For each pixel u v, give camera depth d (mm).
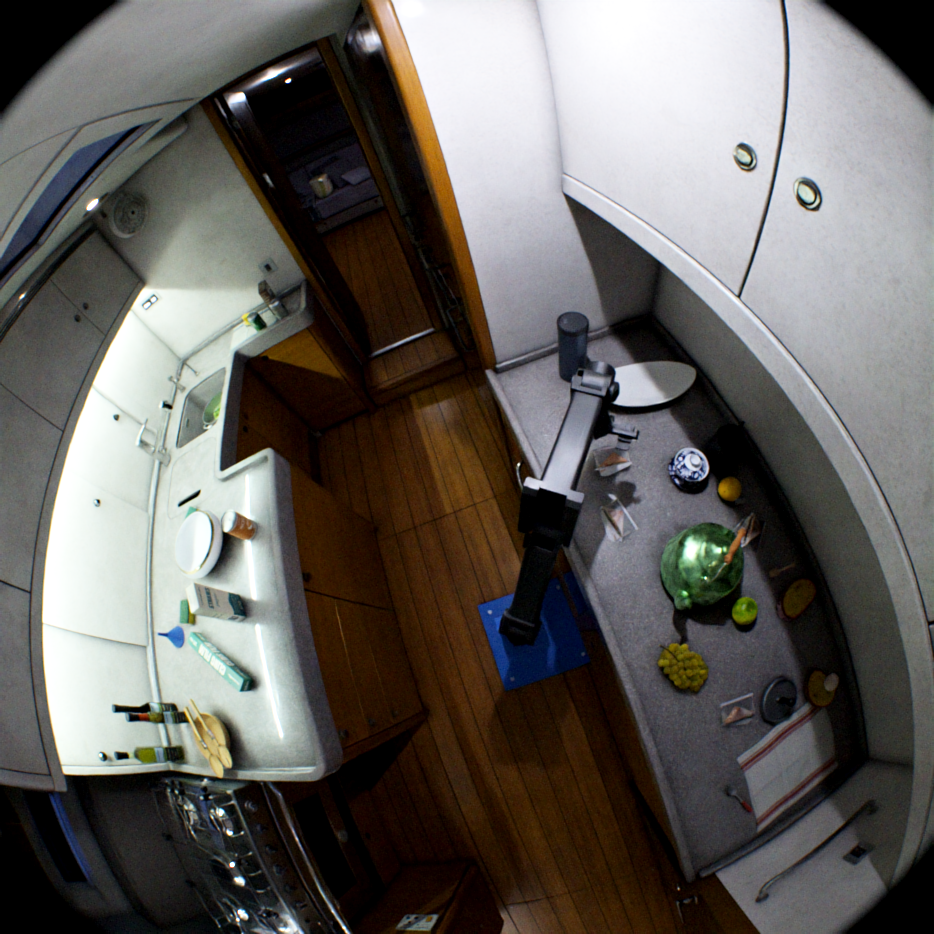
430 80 387
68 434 748
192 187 995
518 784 1324
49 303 625
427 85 395
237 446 1423
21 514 492
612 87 313
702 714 633
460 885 907
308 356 1817
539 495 546
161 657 972
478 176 600
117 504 1074
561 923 830
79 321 809
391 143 890
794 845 279
